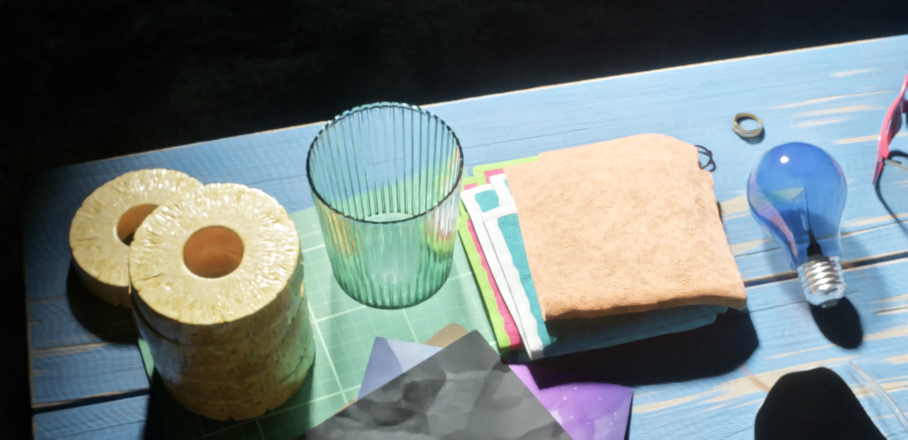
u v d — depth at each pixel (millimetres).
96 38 2008
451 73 1985
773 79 981
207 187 788
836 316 875
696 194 893
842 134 956
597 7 2066
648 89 972
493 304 853
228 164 924
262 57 1993
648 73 980
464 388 830
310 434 810
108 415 819
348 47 2006
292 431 816
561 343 833
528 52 2017
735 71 984
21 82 1957
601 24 2048
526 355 842
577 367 849
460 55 2004
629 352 856
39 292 865
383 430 813
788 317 873
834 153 947
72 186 911
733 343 862
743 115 960
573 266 847
